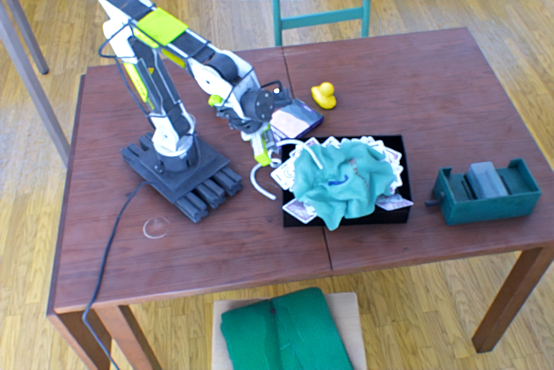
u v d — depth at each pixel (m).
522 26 3.058
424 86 1.648
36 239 2.219
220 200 1.368
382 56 1.742
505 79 2.778
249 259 1.277
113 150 1.507
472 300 2.007
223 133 1.540
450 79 1.665
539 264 1.427
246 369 1.358
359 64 1.720
